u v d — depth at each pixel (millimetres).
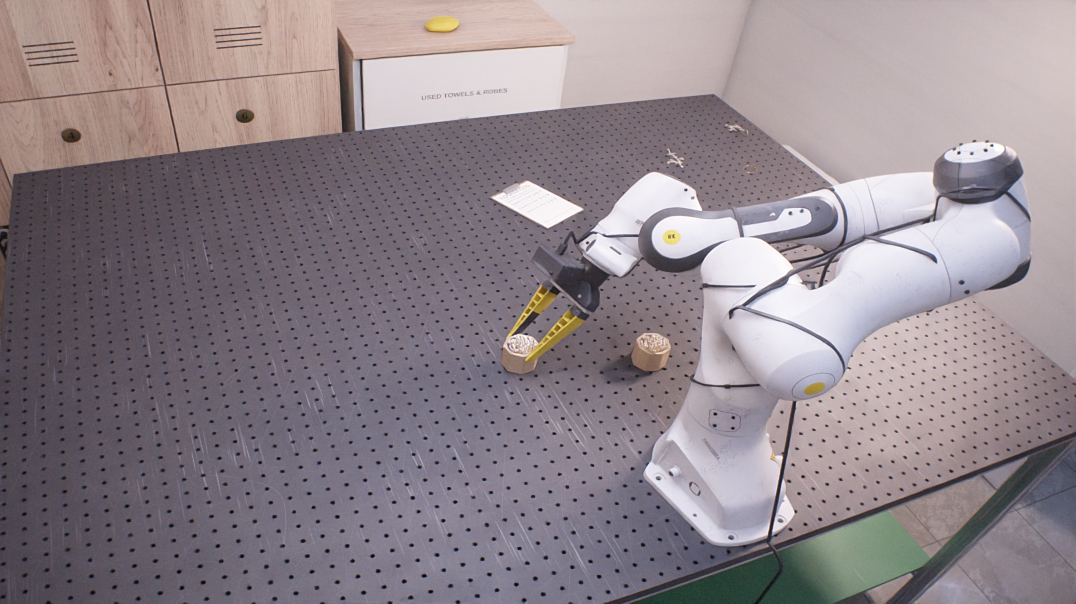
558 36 2084
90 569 964
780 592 1711
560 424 1224
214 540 1015
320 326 1346
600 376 1311
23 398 1165
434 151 1824
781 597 1702
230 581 973
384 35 1997
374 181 1706
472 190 1710
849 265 923
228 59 1812
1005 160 945
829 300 894
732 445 1065
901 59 2279
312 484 1099
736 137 2007
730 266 975
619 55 2798
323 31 1848
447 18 2054
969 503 2215
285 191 1650
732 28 2885
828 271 1598
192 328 1322
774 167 1905
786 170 1899
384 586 993
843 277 910
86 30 1649
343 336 1332
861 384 1347
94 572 961
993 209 944
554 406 1252
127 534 1008
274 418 1183
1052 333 2017
